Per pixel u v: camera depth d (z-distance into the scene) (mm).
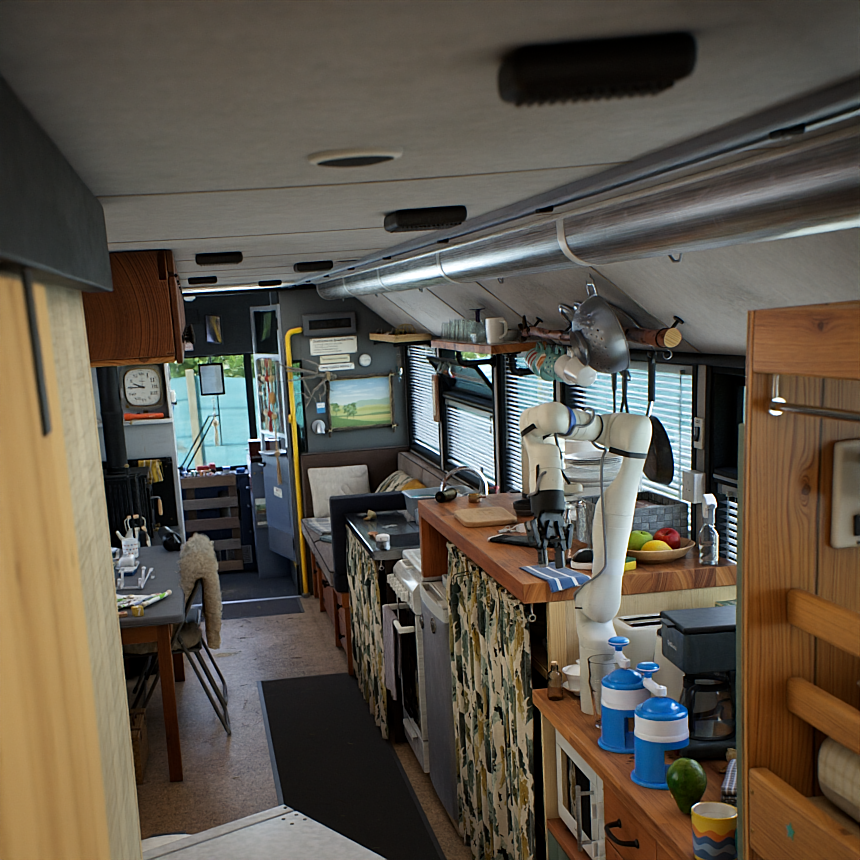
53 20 697
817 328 1433
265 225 2389
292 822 2739
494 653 3754
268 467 9042
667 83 877
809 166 1713
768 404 1598
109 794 1438
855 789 1596
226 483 9477
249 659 7234
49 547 867
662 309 3388
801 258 2407
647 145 1538
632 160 1705
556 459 2804
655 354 3473
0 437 704
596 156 1608
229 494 9510
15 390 780
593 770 3090
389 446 8594
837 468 1626
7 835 619
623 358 3518
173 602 5427
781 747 1717
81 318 1647
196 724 6146
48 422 905
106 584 1632
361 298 8175
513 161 1575
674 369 3796
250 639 7678
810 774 1729
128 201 1746
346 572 6632
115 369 7464
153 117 1036
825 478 1641
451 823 4785
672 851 2446
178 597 5518
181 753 5754
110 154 1248
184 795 5249
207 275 5192
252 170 1455
